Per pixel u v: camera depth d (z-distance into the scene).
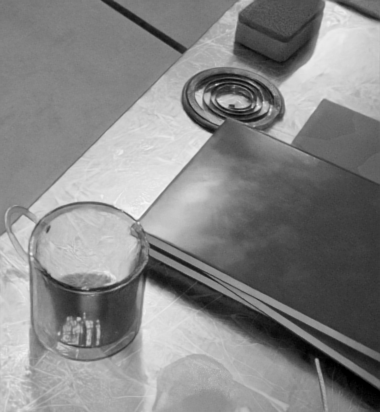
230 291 0.664
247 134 0.769
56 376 0.599
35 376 0.597
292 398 0.608
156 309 0.651
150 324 0.641
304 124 0.836
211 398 0.600
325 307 0.634
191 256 0.656
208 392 0.603
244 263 0.656
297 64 0.911
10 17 2.487
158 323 0.642
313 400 0.609
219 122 0.814
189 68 0.883
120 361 0.614
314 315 0.627
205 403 0.596
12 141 2.101
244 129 0.774
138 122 0.810
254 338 0.642
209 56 0.903
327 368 0.630
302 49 0.933
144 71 2.373
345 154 0.810
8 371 0.597
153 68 2.389
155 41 2.485
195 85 0.852
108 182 0.746
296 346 0.642
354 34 0.967
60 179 0.742
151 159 0.775
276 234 0.683
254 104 0.852
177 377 0.610
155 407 0.589
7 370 0.598
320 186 0.730
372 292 0.650
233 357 0.628
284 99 0.863
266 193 0.716
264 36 0.901
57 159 2.073
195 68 0.884
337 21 0.983
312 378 0.623
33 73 2.308
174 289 0.668
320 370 0.625
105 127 2.180
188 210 0.691
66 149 2.103
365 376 0.613
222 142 0.757
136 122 0.810
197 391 0.603
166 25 2.553
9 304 0.639
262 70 0.895
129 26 2.526
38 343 0.617
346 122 0.846
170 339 0.633
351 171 0.749
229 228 0.681
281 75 0.893
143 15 2.577
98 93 2.278
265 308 0.645
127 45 2.454
